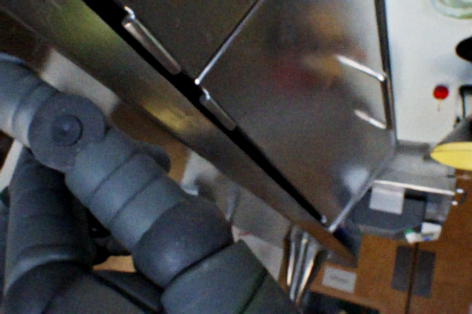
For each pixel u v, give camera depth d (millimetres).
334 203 906
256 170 550
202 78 375
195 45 346
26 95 90
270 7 389
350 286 2995
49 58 266
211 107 402
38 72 301
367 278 2969
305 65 494
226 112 430
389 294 2878
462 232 2833
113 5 634
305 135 603
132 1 281
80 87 308
